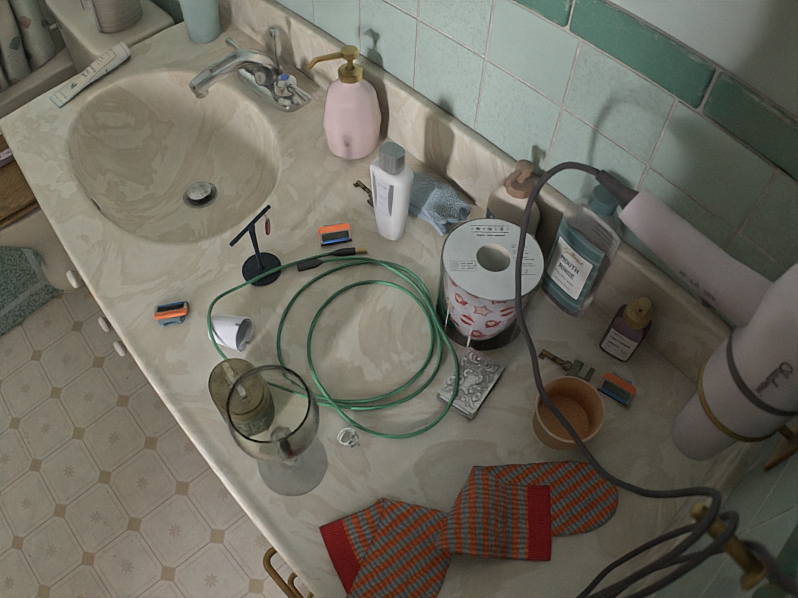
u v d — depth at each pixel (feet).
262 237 2.549
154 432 4.847
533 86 2.074
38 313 5.447
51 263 5.359
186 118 3.391
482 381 2.144
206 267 2.453
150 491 4.558
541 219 2.395
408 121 2.708
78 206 2.631
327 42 2.835
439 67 2.399
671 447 2.068
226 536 4.399
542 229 2.426
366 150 2.786
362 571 1.786
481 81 2.268
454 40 2.242
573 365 2.218
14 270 5.682
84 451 4.703
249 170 3.243
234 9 3.358
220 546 4.351
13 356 5.165
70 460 4.647
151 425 4.881
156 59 3.290
